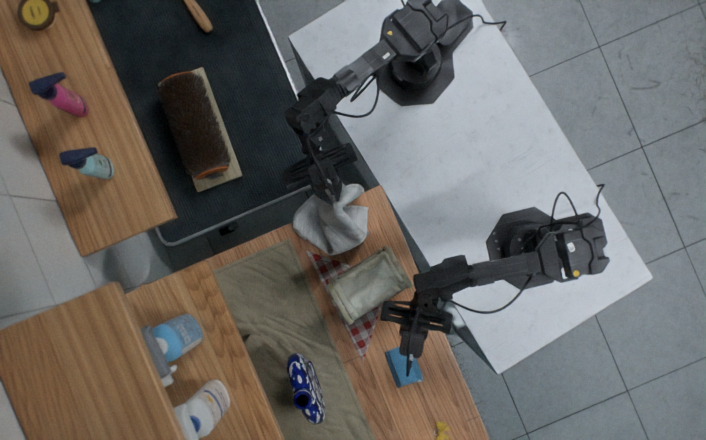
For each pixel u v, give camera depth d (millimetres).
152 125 1829
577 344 2584
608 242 1838
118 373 935
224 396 1297
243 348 1336
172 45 1829
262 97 1828
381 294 1526
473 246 1838
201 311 1335
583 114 2588
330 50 1841
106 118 1367
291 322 1683
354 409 1682
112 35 1829
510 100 1840
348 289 1541
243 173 1828
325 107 1322
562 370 2583
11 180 1216
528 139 1840
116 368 935
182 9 1831
